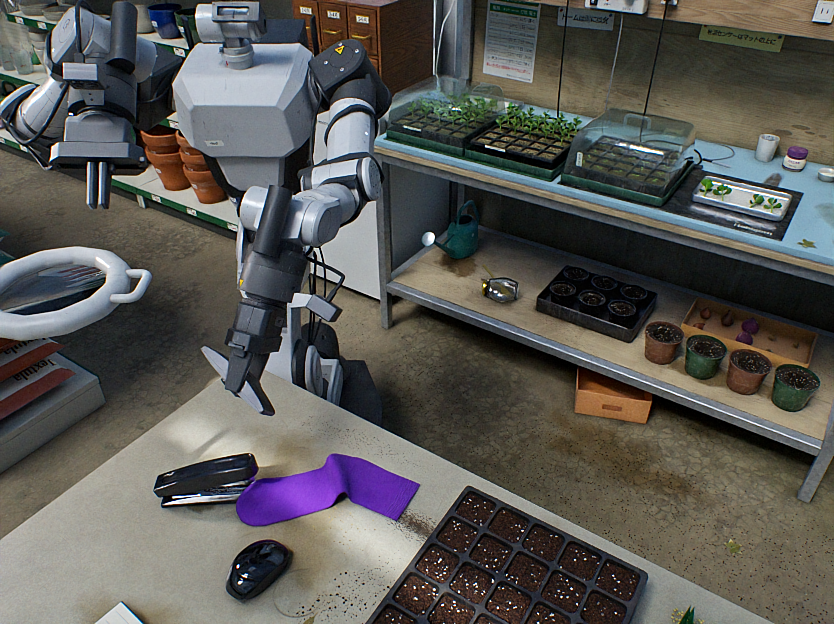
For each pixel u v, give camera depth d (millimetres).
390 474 1110
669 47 2194
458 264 2731
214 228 3383
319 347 2096
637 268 2785
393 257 2766
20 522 1996
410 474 1113
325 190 1097
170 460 1140
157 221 3508
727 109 2187
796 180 2017
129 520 1042
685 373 2184
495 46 2531
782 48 2019
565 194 1984
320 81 1308
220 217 3286
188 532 1024
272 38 1401
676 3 1936
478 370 2539
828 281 1687
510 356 2605
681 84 2229
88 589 948
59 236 3384
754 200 1893
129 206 3648
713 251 1816
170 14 2993
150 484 1099
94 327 2769
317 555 990
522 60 2498
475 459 2184
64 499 1075
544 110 2519
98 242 3334
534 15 2390
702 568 1861
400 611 871
